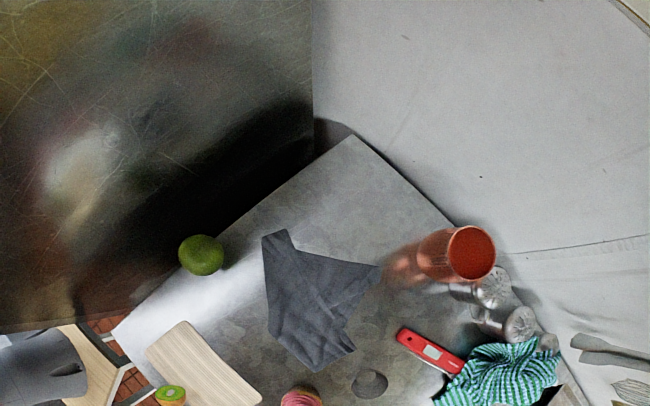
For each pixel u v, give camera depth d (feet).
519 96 0.537
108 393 1.156
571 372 1.060
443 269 0.926
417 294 1.208
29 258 0.575
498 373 0.881
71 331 1.271
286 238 1.281
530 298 1.169
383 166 1.387
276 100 1.116
